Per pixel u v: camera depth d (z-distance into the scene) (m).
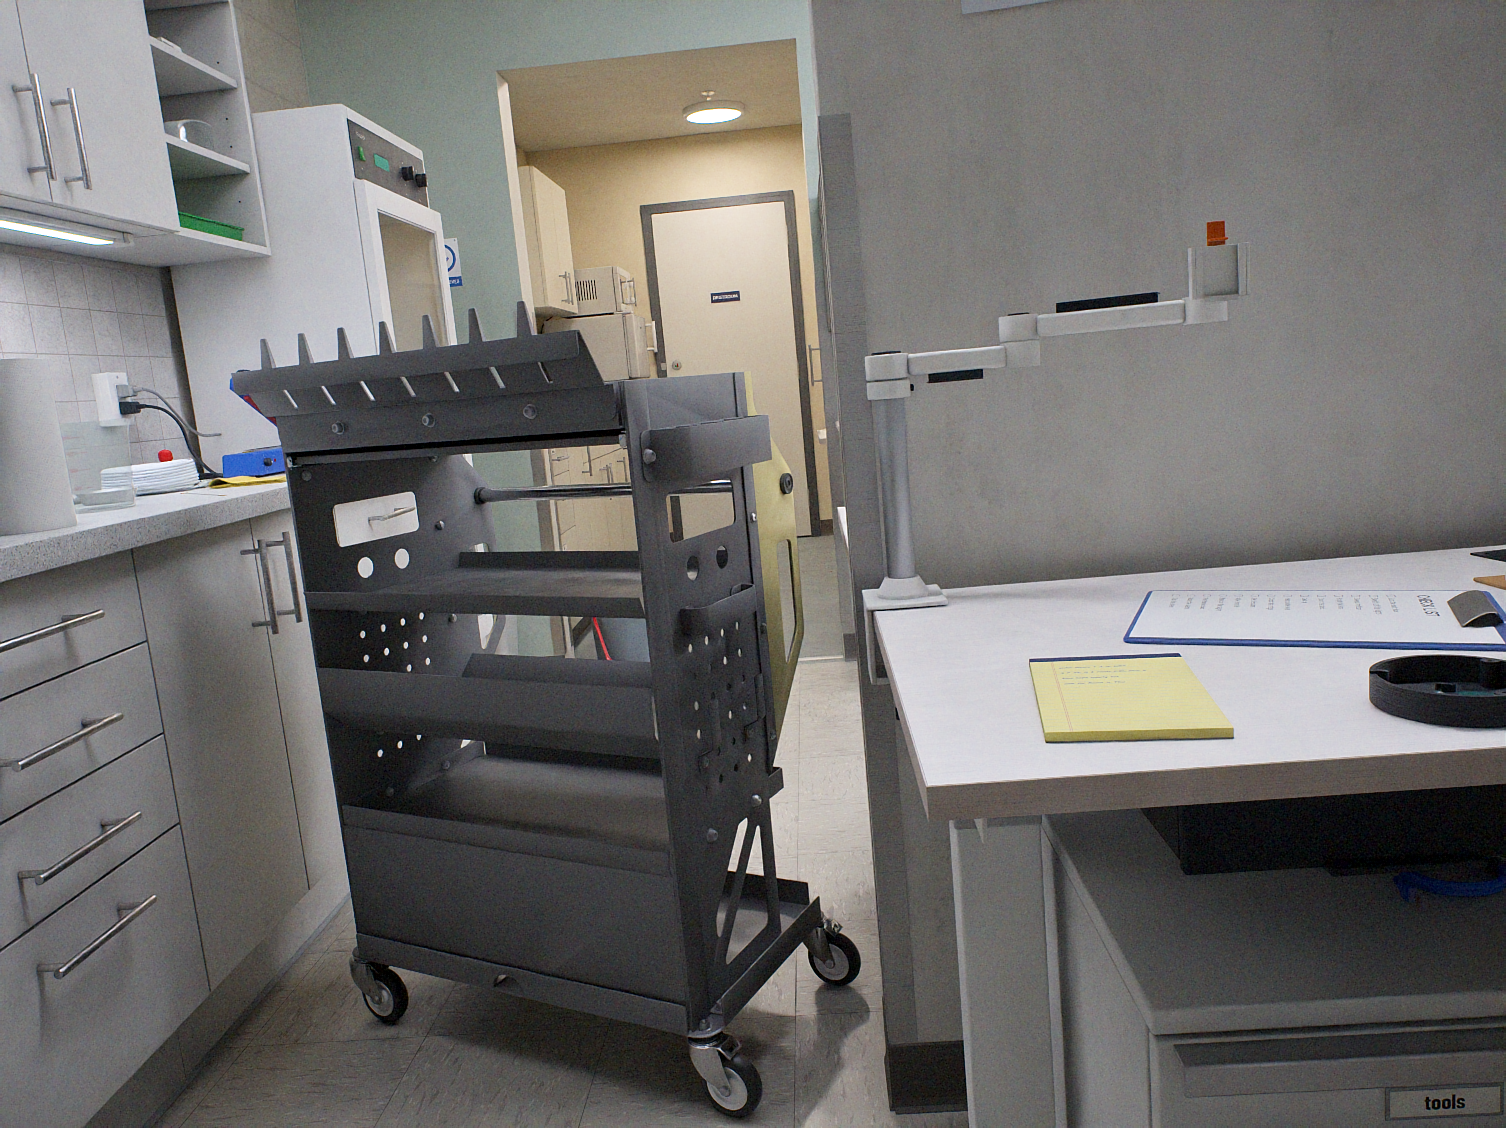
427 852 1.747
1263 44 1.301
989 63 1.319
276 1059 1.804
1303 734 0.768
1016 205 1.343
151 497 2.066
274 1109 1.673
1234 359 1.360
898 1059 1.526
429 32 3.683
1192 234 1.339
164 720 1.667
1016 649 1.059
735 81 5.605
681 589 1.540
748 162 6.723
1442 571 1.222
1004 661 1.021
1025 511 1.401
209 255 2.637
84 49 2.026
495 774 2.002
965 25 1.314
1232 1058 0.768
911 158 1.340
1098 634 1.087
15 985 1.328
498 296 3.810
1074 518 1.400
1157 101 1.317
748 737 1.702
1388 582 1.193
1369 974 0.808
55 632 1.384
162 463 2.160
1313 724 0.786
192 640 1.758
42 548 1.380
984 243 1.352
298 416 1.693
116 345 2.562
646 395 1.460
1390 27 1.292
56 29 1.951
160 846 1.632
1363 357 1.352
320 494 1.796
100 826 1.503
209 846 1.758
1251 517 1.389
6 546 1.321
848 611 3.926
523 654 4.009
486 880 1.696
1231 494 1.386
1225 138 1.320
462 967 1.746
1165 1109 0.797
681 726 1.538
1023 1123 1.099
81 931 1.449
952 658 1.048
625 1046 1.752
